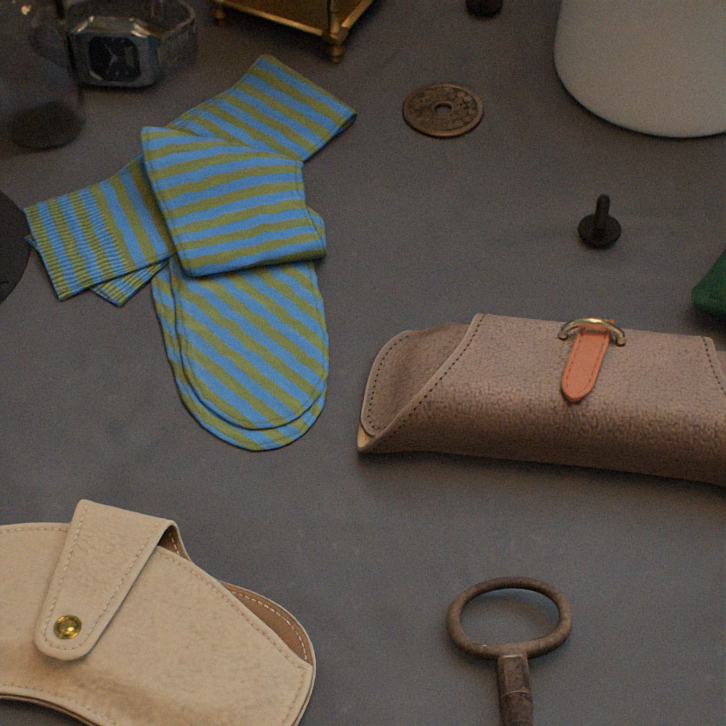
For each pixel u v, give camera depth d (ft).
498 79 2.383
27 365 2.049
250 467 1.940
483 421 1.868
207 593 1.777
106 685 1.716
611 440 1.857
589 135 2.302
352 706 1.734
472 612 1.805
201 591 1.778
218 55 2.431
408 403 1.872
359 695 1.742
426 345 1.984
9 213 2.216
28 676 1.736
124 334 2.079
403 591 1.825
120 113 2.352
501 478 1.922
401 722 1.721
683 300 2.097
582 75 2.289
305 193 2.177
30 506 1.910
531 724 1.683
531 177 2.249
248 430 1.966
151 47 2.322
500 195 2.228
